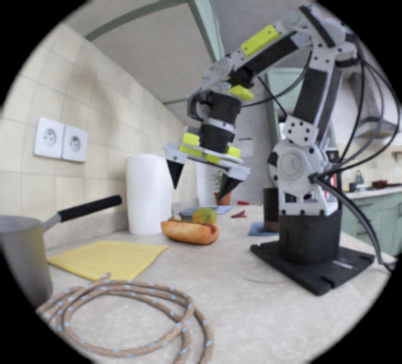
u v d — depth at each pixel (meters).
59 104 0.336
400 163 1.594
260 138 2.182
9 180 0.211
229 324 0.131
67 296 0.146
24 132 0.244
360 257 0.180
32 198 0.270
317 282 0.157
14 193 0.223
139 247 0.371
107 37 0.394
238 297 0.179
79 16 0.262
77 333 0.090
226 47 1.685
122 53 0.493
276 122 1.610
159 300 0.177
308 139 0.225
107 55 0.483
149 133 0.809
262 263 0.272
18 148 0.233
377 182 1.448
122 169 0.613
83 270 0.221
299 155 0.234
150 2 0.294
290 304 0.145
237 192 2.223
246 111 2.232
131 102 0.662
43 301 0.108
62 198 0.358
